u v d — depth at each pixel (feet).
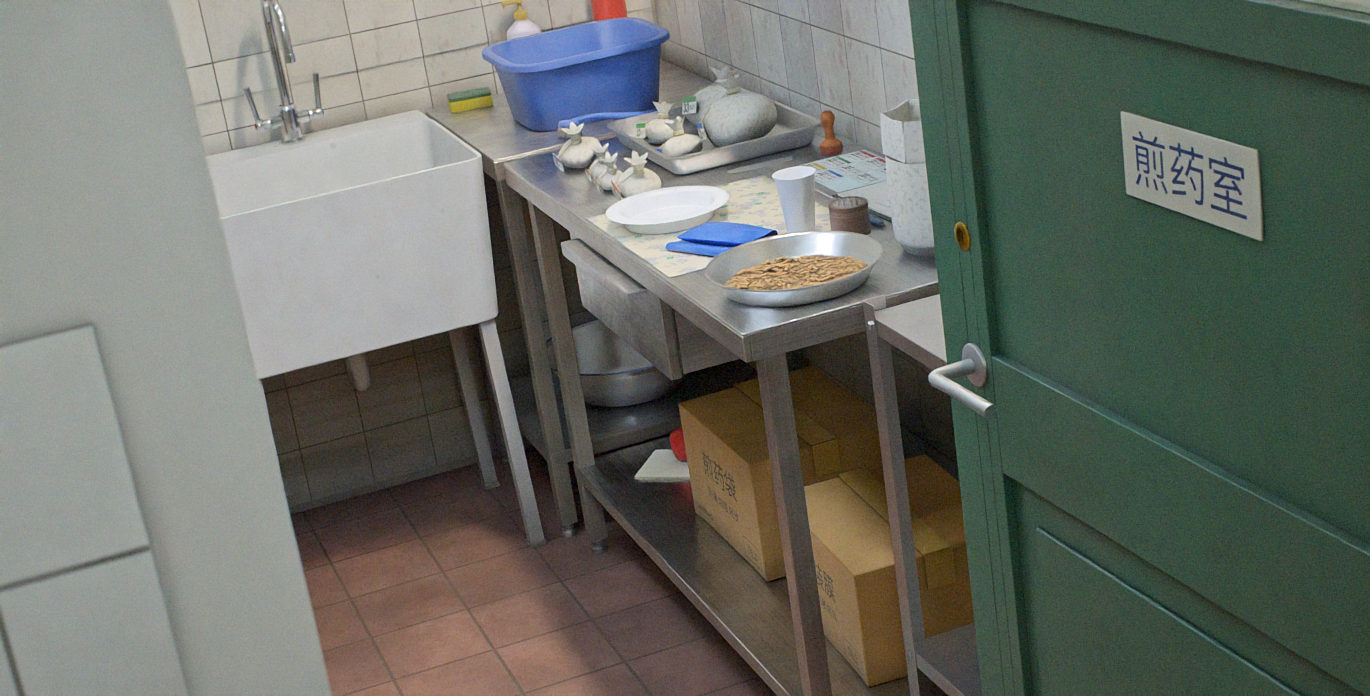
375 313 13.370
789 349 9.683
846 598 10.597
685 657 12.536
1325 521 5.798
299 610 2.963
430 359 15.529
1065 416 6.954
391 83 14.835
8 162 2.647
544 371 13.962
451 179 13.254
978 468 7.674
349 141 14.406
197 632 2.917
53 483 2.764
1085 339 6.772
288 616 2.960
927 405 12.449
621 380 14.491
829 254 10.434
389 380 15.459
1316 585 5.854
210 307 2.794
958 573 10.545
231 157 14.304
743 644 11.219
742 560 12.181
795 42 12.961
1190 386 6.260
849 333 9.775
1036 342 7.086
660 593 13.385
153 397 2.800
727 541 12.425
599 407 14.825
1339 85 5.248
